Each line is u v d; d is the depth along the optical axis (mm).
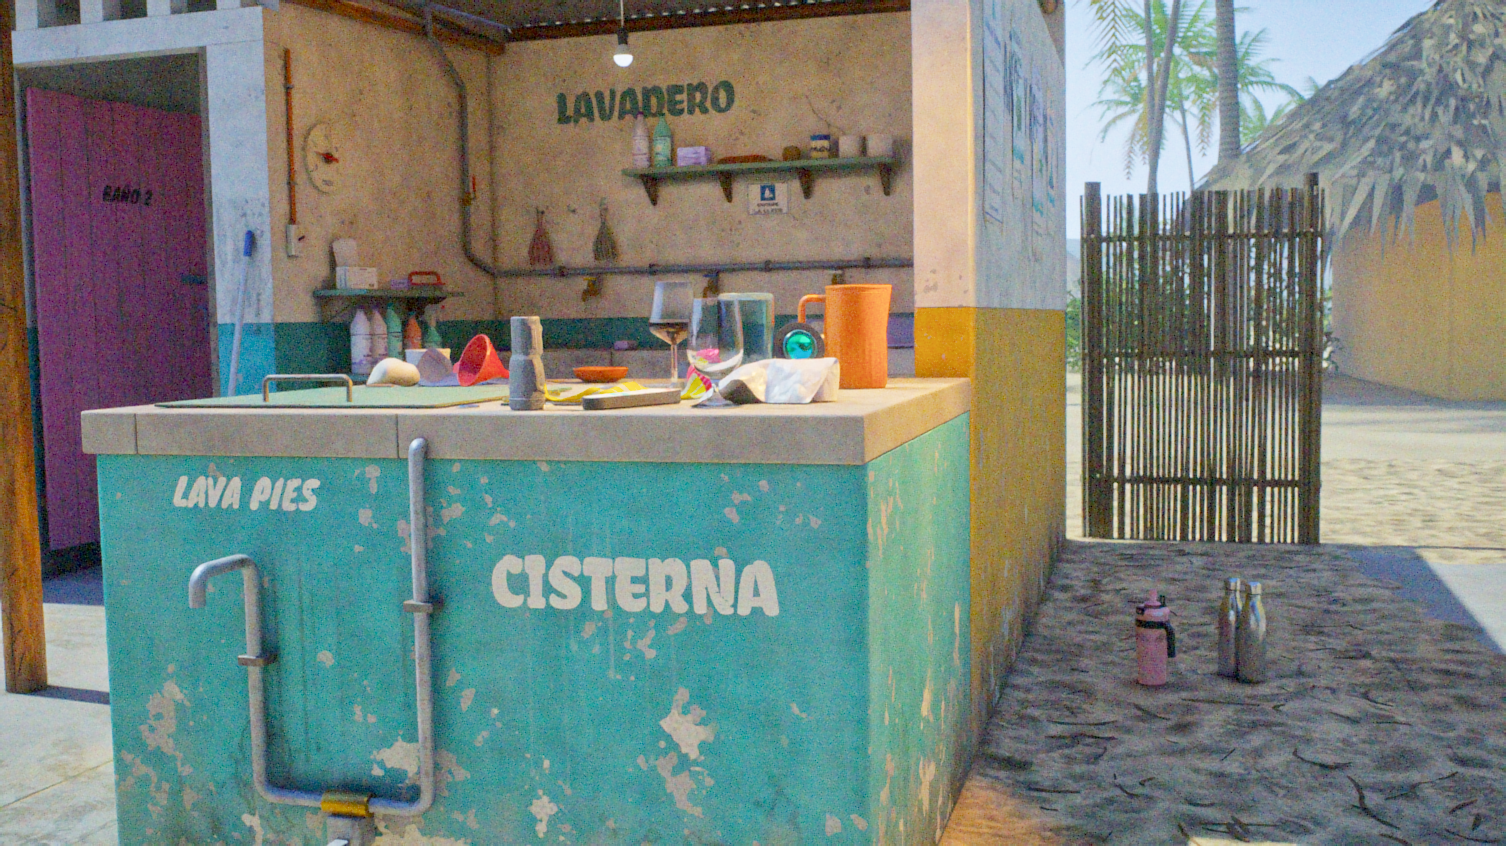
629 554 2021
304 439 2150
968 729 2962
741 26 6197
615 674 2041
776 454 1936
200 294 6168
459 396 2383
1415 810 2719
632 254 6425
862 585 1930
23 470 3732
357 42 5481
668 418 1977
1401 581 4996
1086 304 6093
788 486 1945
